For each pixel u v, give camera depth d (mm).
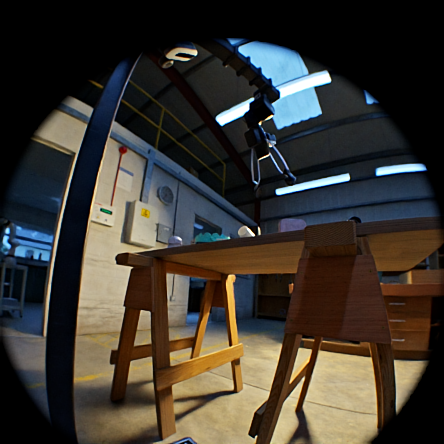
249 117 625
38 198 4382
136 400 910
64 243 255
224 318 4367
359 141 4170
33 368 1029
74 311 258
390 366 337
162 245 3049
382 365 346
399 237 392
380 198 4308
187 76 3443
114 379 872
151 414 808
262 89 586
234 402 972
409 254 516
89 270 2178
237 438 691
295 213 5381
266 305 5419
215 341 2342
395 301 1706
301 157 5034
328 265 425
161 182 3058
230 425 774
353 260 397
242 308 5042
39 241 5200
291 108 3866
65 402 236
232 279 1357
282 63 3017
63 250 253
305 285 447
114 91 301
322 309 419
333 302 409
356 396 1011
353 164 4757
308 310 436
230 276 1292
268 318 5356
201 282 6921
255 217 6056
